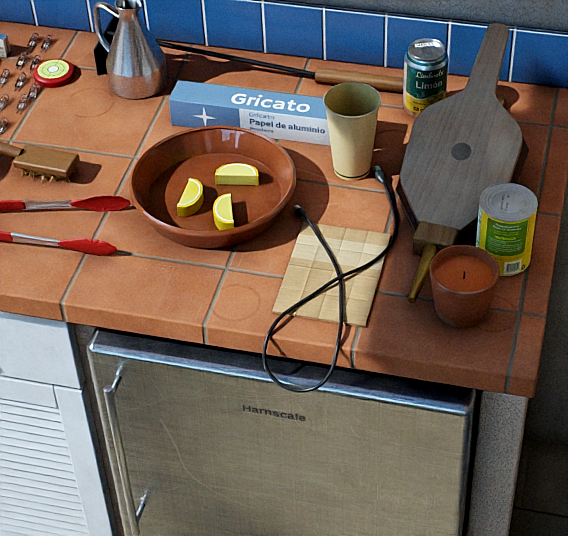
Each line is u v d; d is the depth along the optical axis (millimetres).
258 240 1858
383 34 2094
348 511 1919
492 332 1719
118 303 1780
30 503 2209
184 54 2183
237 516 1998
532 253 1821
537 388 2599
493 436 1820
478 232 1776
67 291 1799
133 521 1996
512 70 2081
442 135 1877
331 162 1974
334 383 1744
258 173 1949
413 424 1746
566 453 2688
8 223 1902
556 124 2019
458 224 1816
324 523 1955
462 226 1813
